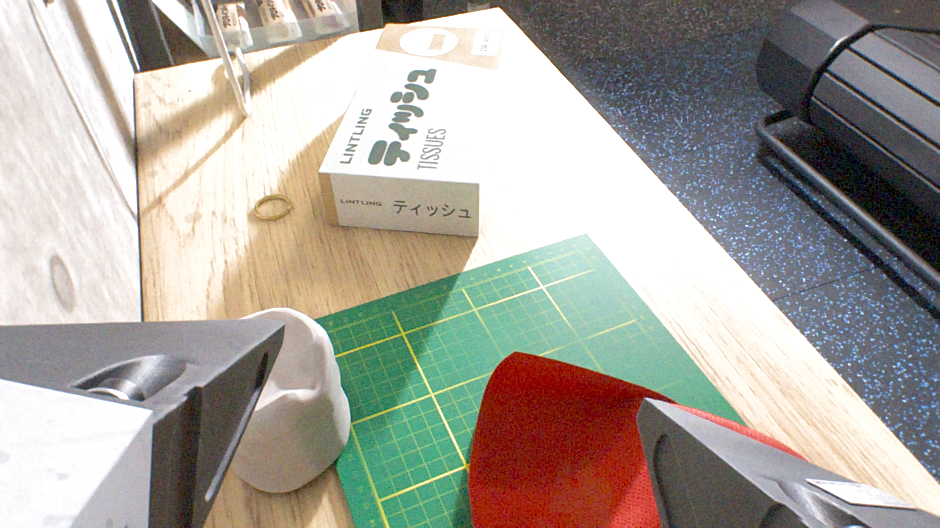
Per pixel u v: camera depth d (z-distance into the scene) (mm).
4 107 302
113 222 445
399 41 607
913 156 1281
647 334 426
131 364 84
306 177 551
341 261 482
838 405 391
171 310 453
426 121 516
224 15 806
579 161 559
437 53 590
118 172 499
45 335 86
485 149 490
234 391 98
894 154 1326
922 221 1532
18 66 336
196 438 84
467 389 400
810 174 1525
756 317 438
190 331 106
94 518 56
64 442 58
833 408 389
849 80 1390
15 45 340
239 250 492
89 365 78
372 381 405
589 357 414
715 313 441
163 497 74
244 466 351
